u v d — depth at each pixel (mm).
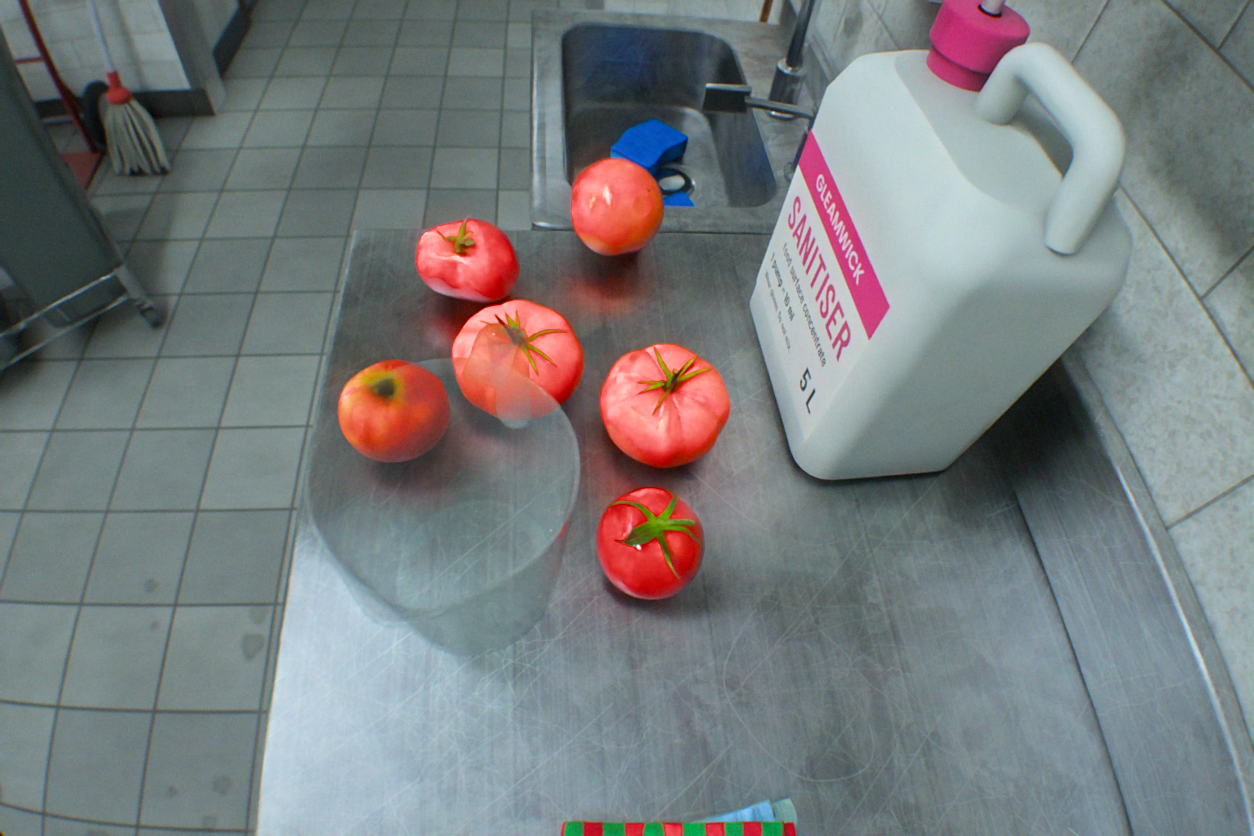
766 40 939
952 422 420
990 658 418
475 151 2034
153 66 1839
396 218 1836
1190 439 362
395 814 334
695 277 576
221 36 2102
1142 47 378
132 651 1144
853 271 374
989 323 332
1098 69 416
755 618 417
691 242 600
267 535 1305
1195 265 355
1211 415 348
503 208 1906
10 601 1148
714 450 482
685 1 1671
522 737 364
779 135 807
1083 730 397
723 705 386
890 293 338
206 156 1901
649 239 549
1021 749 387
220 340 1547
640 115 1003
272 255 1712
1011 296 315
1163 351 381
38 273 1250
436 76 2238
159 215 1750
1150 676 360
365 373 417
